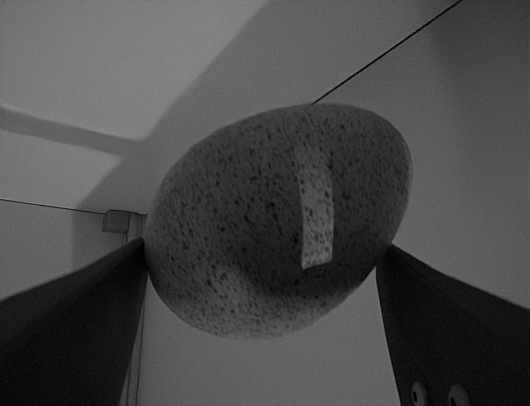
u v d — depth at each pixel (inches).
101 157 18.80
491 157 9.69
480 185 9.78
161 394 21.00
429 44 11.58
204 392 17.84
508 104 9.61
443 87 10.99
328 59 12.93
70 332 3.34
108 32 11.73
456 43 10.93
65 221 24.76
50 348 3.08
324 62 13.05
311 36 12.00
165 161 19.30
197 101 14.84
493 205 9.48
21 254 23.16
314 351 13.10
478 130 10.04
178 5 10.88
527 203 8.95
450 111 10.71
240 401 15.73
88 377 3.67
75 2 10.79
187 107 15.18
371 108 12.85
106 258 4.28
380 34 12.03
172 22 11.40
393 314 4.54
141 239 5.01
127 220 25.56
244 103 15.02
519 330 2.97
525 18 9.69
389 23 11.66
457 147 10.38
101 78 13.58
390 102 12.30
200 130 16.73
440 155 10.71
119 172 20.33
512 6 9.97
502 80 9.82
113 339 4.14
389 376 10.86
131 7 10.93
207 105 15.09
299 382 13.41
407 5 11.11
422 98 11.44
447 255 10.12
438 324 3.55
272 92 14.44
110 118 15.79
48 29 11.64
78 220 25.16
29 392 2.87
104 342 3.95
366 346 11.56
